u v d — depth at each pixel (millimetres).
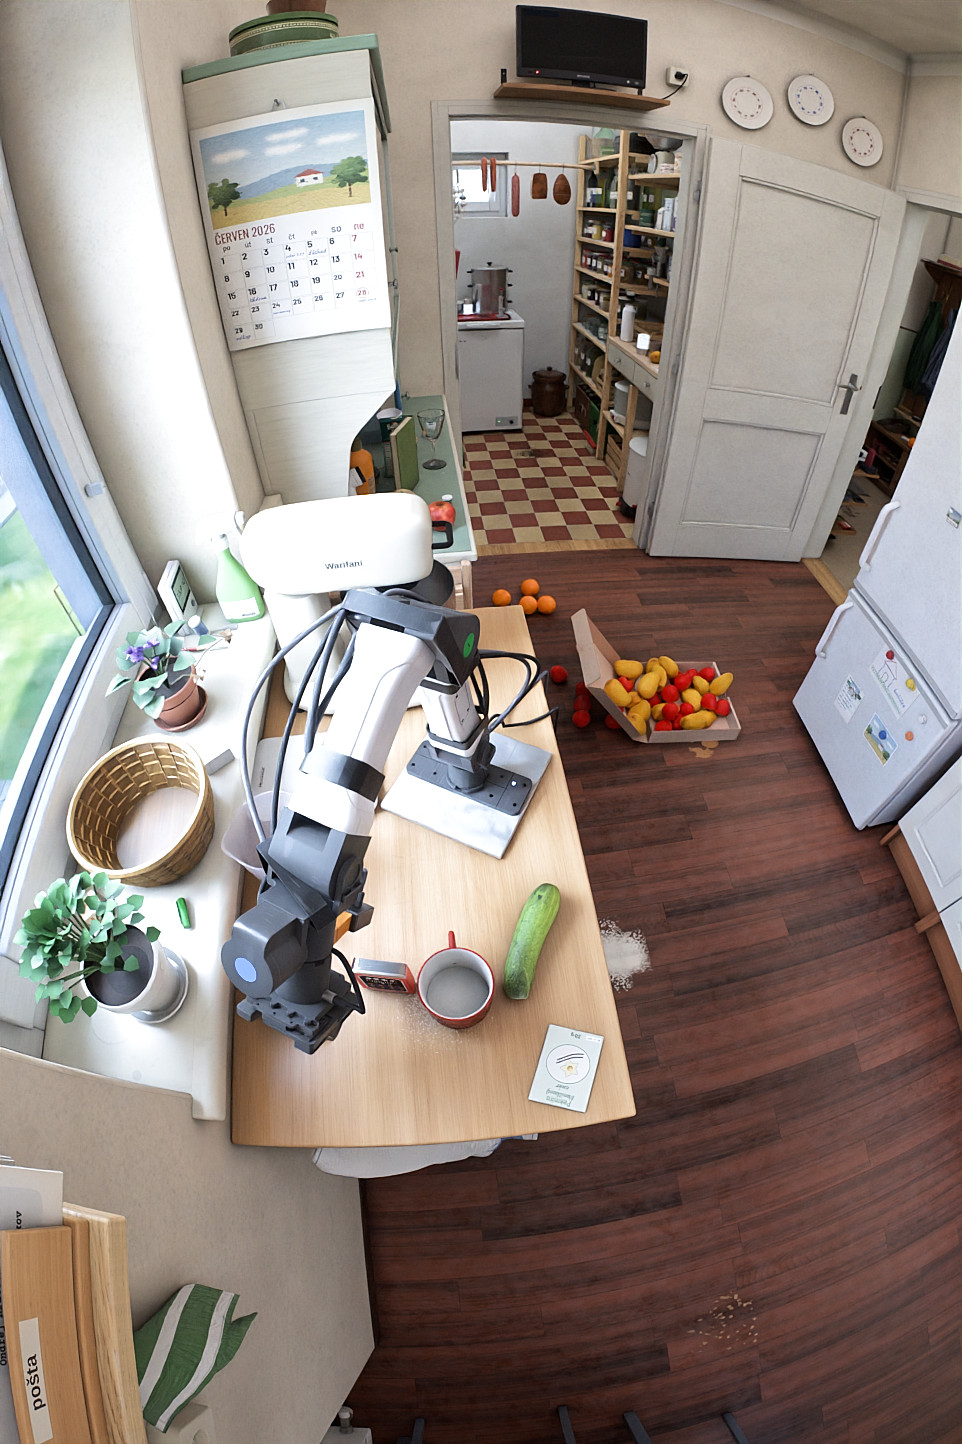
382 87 677
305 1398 439
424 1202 1099
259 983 415
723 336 1862
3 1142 233
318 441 1010
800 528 2580
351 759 473
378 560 833
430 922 771
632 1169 1134
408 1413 701
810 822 1763
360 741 476
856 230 1400
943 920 1327
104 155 416
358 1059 647
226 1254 450
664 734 1965
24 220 446
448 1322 884
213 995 597
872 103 995
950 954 1327
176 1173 427
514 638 1137
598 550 2785
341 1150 681
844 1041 1283
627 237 2414
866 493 3397
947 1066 1165
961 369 925
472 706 726
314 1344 551
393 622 485
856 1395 567
